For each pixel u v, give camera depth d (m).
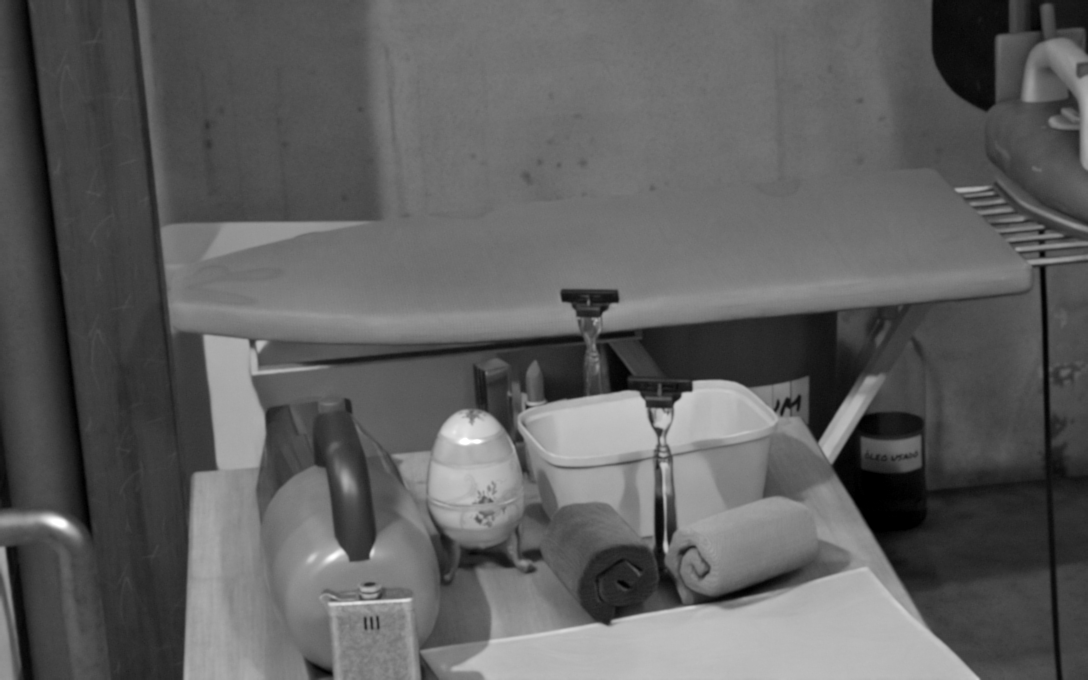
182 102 3.750
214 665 1.672
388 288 2.278
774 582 1.745
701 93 3.833
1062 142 2.370
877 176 2.528
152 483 2.550
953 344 3.998
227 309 2.259
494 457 1.742
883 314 3.849
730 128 3.854
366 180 3.815
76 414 2.569
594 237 2.386
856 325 3.971
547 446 1.892
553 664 1.644
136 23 2.469
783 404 3.646
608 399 1.904
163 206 3.793
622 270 2.287
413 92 3.784
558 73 3.800
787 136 3.868
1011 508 3.982
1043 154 2.362
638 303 2.211
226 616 1.742
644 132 3.841
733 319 2.225
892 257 2.279
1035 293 3.988
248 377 2.670
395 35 3.755
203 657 1.684
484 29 3.767
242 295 2.286
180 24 3.716
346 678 1.557
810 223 2.388
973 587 3.720
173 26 3.715
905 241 2.321
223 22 3.722
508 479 1.749
